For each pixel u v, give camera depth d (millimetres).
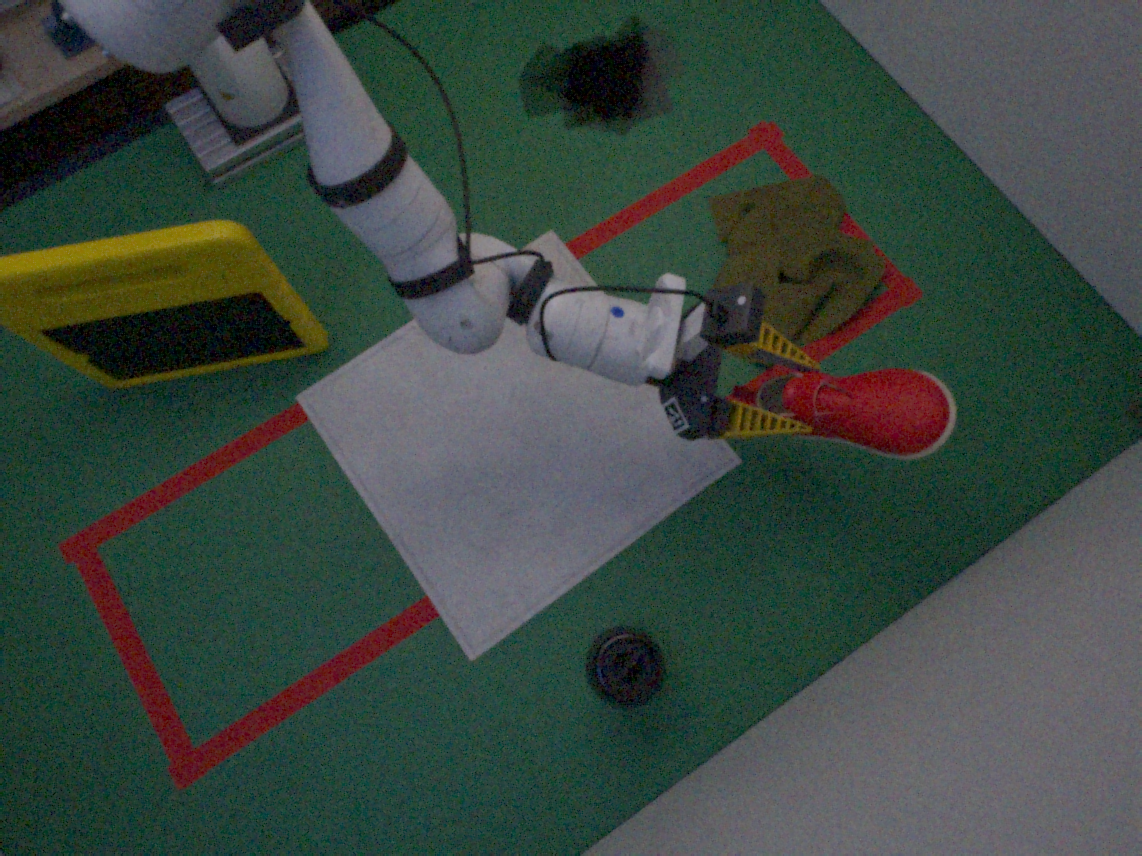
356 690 833
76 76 1238
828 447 902
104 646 849
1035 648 494
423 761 813
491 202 997
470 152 1018
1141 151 809
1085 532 676
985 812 346
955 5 900
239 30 442
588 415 915
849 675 751
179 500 893
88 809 803
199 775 811
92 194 1007
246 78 910
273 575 868
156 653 846
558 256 973
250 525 884
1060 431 904
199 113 992
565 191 1000
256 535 881
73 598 863
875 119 1025
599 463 899
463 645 844
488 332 646
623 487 890
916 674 610
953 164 1005
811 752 599
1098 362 927
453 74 1053
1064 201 921
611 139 1021
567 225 987
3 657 847
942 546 869
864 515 879
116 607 860
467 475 897
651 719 822
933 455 898
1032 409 912
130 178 1013
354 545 876
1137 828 270
